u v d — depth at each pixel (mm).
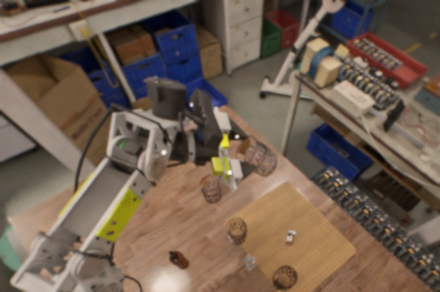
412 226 1887
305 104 2399
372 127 1245
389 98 1273
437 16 3293
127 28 1826
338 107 1301
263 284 717
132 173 333
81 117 1653
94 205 308
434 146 1215
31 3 1359
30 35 1348
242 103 2351
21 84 1546
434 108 1296
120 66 1824
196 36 2217
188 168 876
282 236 781
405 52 2884
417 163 1161
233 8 2039
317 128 1975
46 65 1625
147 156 321
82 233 295
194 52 2127
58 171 1904
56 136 1000
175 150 397
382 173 2038
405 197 1915
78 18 1417
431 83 1259
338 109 1309
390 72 1380
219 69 2460
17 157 1936
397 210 1710
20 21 1323
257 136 961
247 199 837
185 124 374
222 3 2026
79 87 1555
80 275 286
